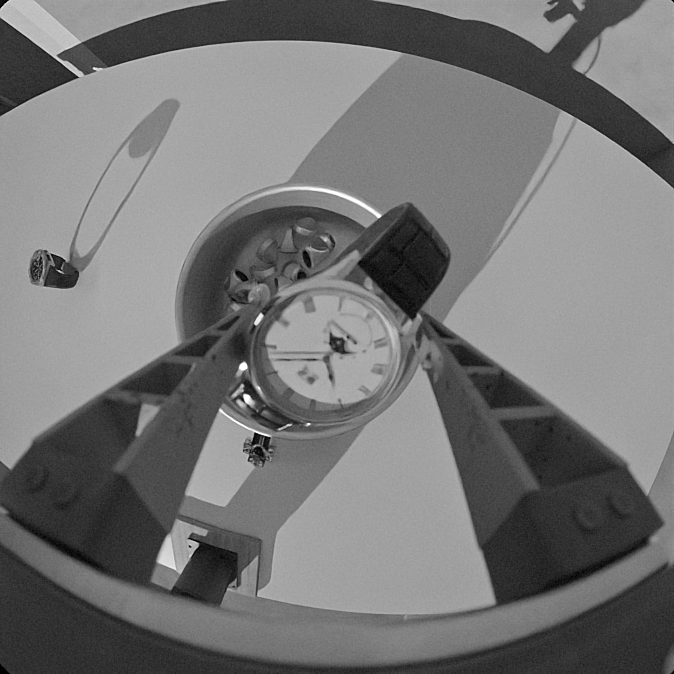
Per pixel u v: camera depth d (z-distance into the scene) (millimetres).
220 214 216
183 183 296
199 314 260
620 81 267
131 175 295
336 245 293
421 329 82
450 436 58
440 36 368
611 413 314
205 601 248
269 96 283
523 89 435
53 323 318
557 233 292
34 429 340
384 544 338
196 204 299
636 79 235
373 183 293
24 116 277
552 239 293
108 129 287
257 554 332
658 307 295
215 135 289
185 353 65
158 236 303
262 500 334
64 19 211
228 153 292
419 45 408
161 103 283
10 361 328
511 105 275
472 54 391
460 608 355
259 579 352
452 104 279
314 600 355
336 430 233
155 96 282
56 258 292
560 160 281
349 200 217
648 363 305
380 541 338
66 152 290
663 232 282
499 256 298
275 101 284
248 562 334
